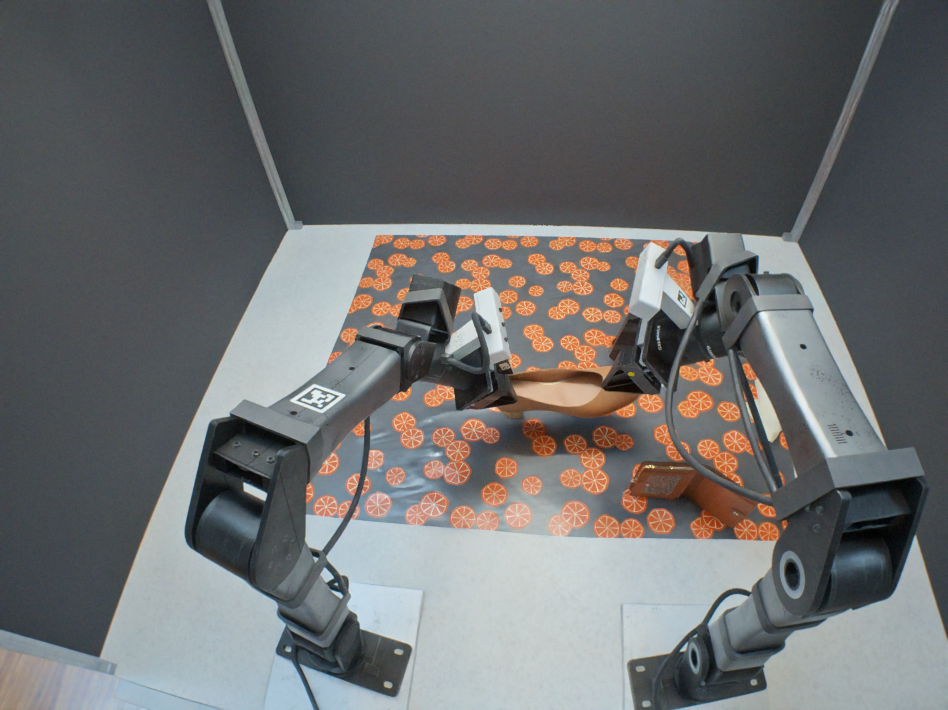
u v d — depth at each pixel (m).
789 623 0.367
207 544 0.366
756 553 0.717
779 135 0.976
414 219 1.275
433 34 0.909
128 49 0.677
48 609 0.574
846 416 0.343
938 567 0.632
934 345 0.688
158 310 0.831
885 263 0.820
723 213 1.154
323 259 1.222
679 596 0.690
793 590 0.338
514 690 0.629
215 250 0.993
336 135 1.103
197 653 0.670
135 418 0.780
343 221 1.299
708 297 0.541
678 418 0.879
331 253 1.235
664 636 0.645
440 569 0.743
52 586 0.587
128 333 0.758
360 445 0.887
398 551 0.765
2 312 0.520
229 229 1.039
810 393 0.362
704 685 0.536
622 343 0.671
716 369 0.940
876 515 0.298
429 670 0.652
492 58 0.937
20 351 0.551
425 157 1.131
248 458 0.377
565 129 1.042
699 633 0.537
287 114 1.067
